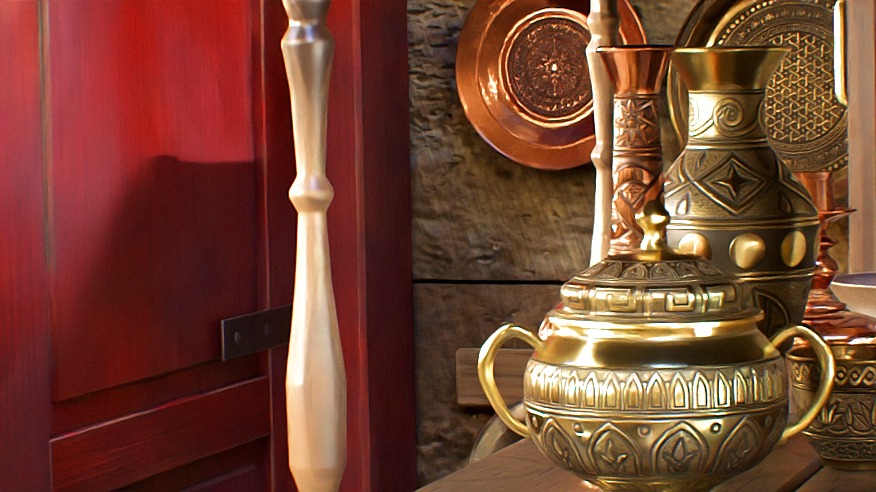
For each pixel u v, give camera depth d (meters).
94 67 2.025
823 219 1.447
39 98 1.949
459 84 2.502
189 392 2.216
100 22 2.035
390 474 2.512
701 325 0.867
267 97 2.352
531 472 1.040
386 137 2.498
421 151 2.570
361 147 2.435
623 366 0.862
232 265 2.290
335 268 2.448
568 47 2.473
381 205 2.485
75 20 1.993
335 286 2.450
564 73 2.476
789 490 0.995
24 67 1.901
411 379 2.571
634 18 2.436
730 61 1.083
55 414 1.976
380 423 2.484
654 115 1.008
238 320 2.282
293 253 2.415
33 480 1.917
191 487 2.218
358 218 2.437
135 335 2.099
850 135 1.744
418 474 2.597
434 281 2.616
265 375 2.357
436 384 2.584
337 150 2.439
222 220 2.269
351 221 2.439
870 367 1.010
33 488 1.917
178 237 2.179
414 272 2.585
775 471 1.029
